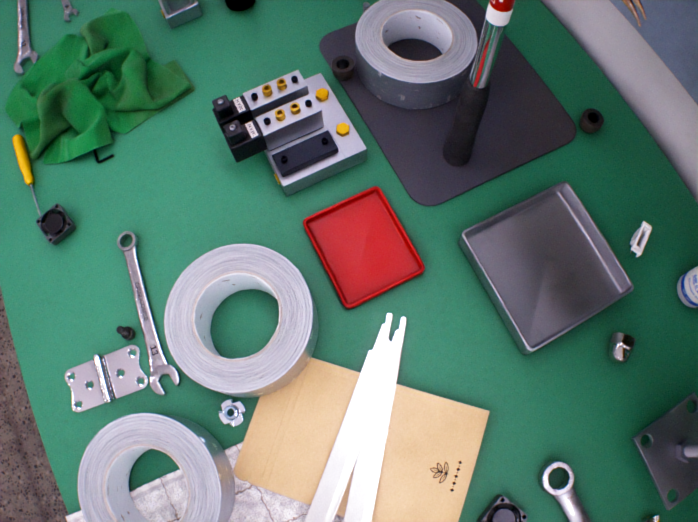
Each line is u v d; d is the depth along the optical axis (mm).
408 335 484
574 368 470
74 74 560
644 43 510
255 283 481
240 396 453
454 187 528
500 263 501
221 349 484
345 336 485
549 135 546
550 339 454
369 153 545
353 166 540
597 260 499
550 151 541
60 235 511
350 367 476
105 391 462
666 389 459
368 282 498
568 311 484
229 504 418
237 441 457
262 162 544
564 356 474
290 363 428
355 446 441
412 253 503
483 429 444
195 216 527
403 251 507
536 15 606
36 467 1208
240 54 592
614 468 438
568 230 510
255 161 545
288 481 436
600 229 513
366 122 554
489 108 557
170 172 544
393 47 586
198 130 560
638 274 497
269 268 456
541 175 533
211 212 528
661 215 517
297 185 520
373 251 507
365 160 541
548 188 502
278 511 433
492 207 523
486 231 511
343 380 468
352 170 539
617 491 431
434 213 522
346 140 523
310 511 420
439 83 516
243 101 505
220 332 489
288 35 599
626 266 500
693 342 472
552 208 518
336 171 533
